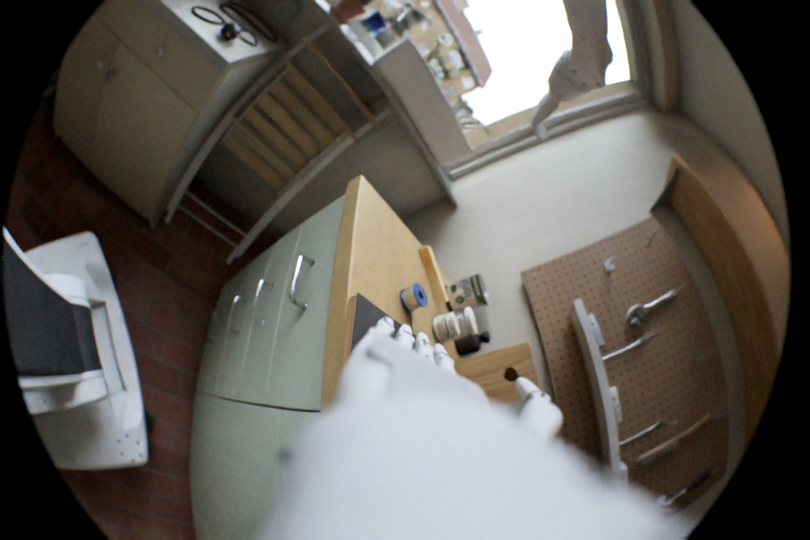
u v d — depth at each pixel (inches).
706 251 11.14
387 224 19.96
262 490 9.04
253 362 15.82
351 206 16.76
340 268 13.66
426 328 19.54
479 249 33.25
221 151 30.46
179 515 9.56
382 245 17.69
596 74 9.10
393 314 15.51
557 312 22.23
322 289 15.02
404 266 20.00
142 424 8.87
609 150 26.58
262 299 19.82
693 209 12.25
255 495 9.02
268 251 24.88
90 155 9.97
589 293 20.82
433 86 24.08
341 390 3.34
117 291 17.01
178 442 17.21
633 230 19.74
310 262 17.14
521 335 24.29
